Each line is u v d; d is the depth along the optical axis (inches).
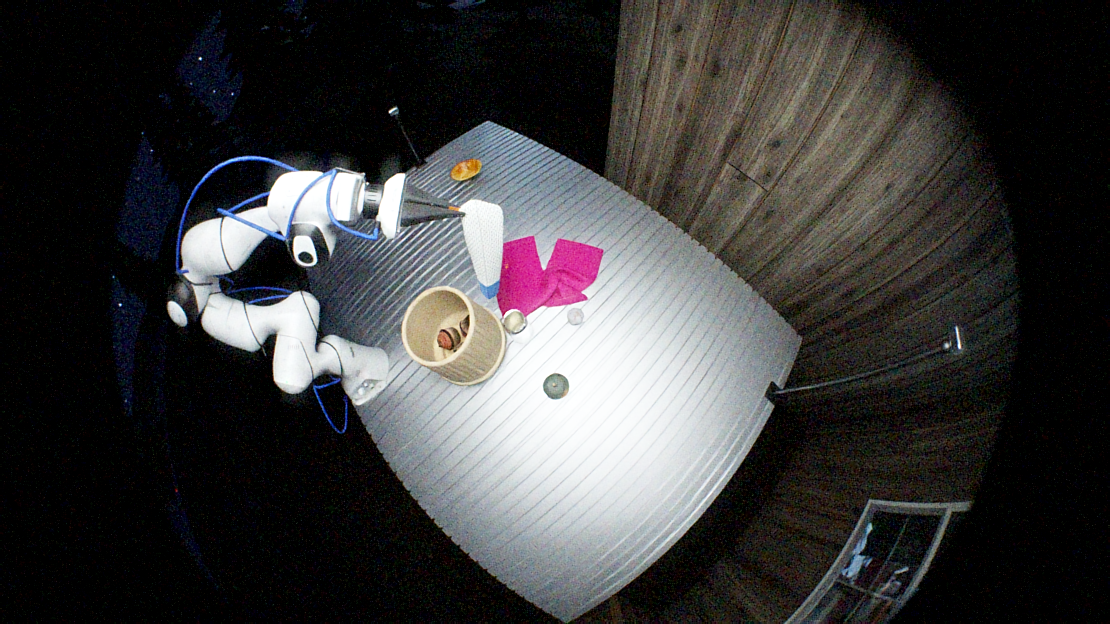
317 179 9.44
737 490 47.34
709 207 36.95
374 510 45.29
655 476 23.09
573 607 15.88
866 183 13.59
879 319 19.57
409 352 19.48
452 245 34.57
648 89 28.16
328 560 32.11
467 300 21.24
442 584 37.14
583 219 35.87
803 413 47.12
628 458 23.90
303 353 15.12
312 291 32.68
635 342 29.30
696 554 40.73
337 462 49.93
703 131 27.75
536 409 26.67
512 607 35.27
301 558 27.74
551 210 36.44
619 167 45.18
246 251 8.94
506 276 32.29
